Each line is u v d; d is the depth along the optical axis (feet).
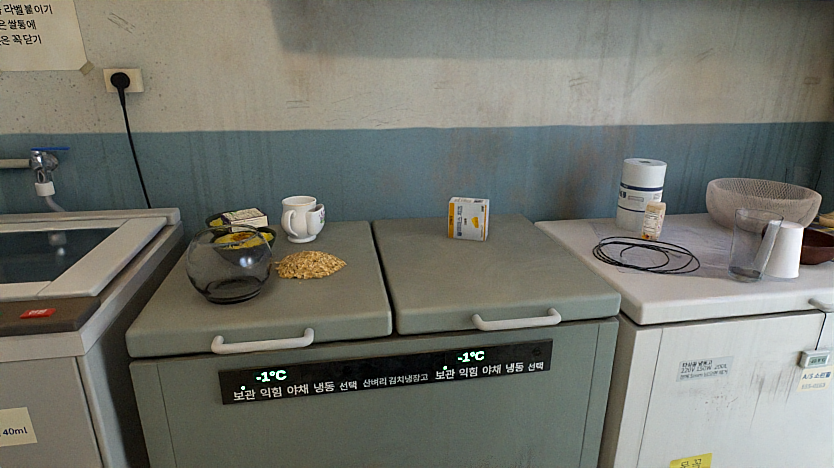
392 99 4.469
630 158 5.083
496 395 3.234
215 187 4.440
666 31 4.720
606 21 4.587
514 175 4.916
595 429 3.486
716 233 4.555
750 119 5.187
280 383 2.901
